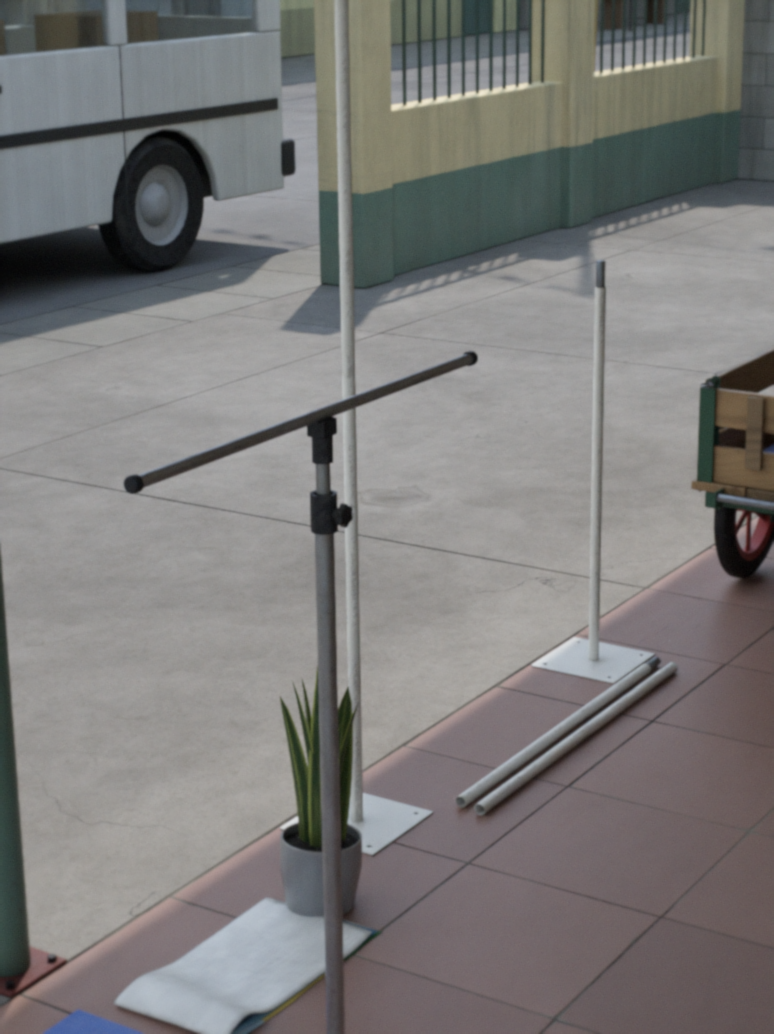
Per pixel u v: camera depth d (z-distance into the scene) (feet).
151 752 14.023
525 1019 10.608
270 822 12.927
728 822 12.842
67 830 12.853
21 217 29.536
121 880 12.183
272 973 11.058
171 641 16.138
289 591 17.278
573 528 18.911
